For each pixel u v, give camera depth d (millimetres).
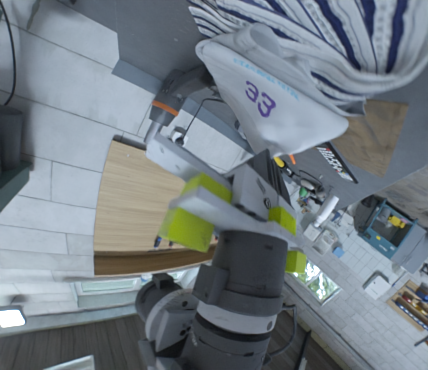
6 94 147
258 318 55
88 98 326
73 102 300
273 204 103
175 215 79
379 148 120
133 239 710
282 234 80
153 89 432
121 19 118
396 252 1210
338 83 60
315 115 96
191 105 548
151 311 82
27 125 226
